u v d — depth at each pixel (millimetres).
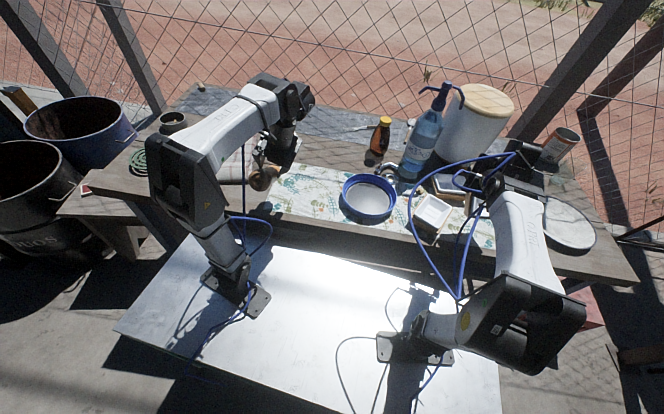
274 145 603
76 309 1214
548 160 1094
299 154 948
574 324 284
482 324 313
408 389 609
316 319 681
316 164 926
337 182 881
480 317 318
